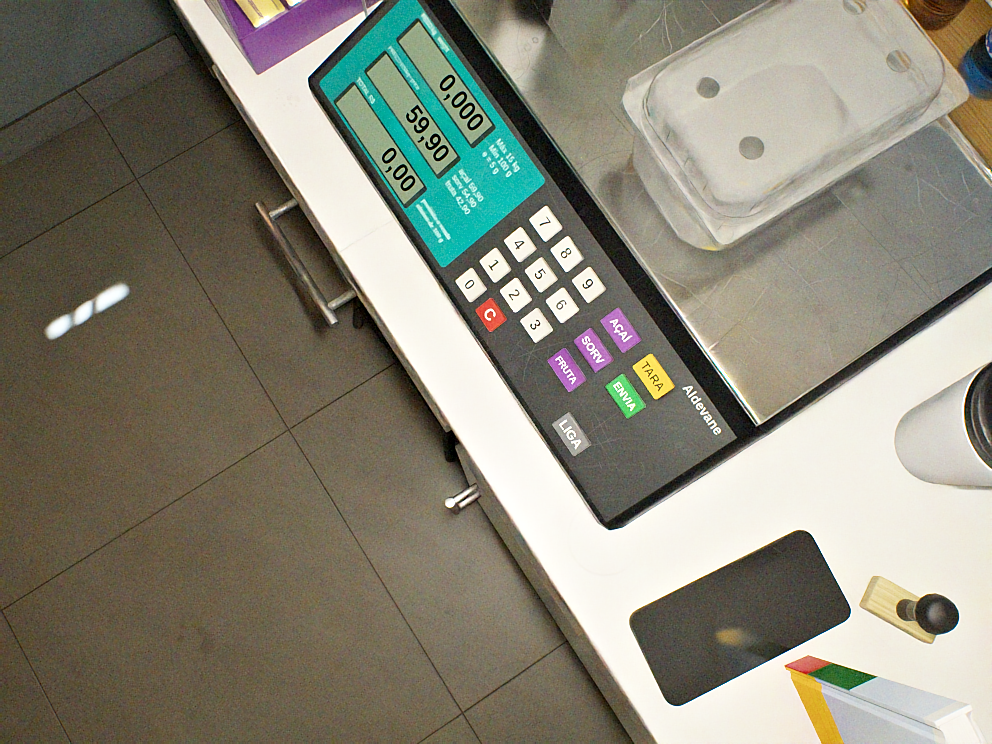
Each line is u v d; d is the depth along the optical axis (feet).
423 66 2.080
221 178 6.119
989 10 3.124
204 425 5.758
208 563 5.575
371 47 2.132
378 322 2.998
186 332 5.887
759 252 1.836
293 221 6.057
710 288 1.818
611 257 1.939
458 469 5.714
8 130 5.848
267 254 6.006
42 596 5.522
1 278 5.954
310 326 5.903
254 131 3.141
